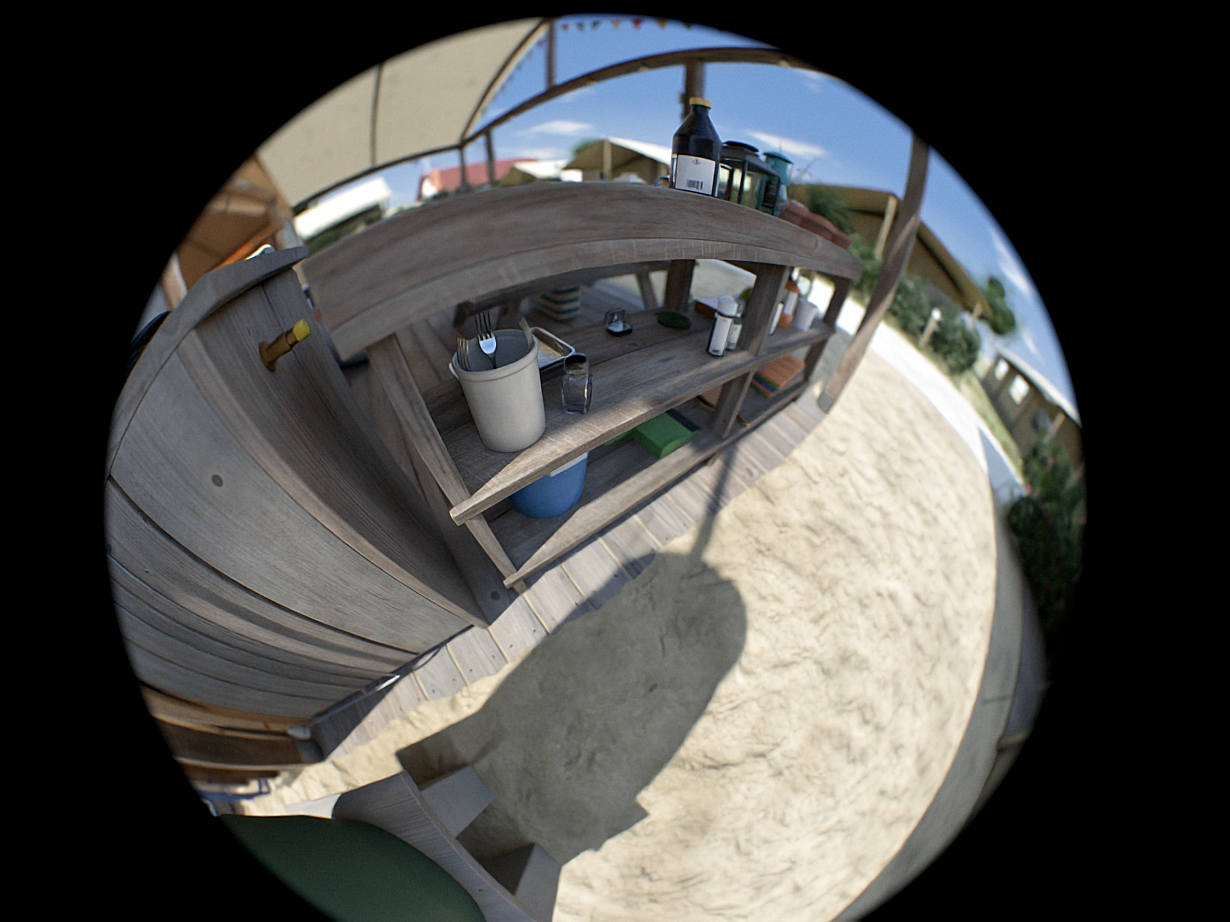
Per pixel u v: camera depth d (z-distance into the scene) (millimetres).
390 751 559
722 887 315
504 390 382
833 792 450
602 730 656
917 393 1746
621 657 764
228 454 124
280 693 343
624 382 587
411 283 173
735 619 813
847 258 516
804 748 570
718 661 752
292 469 192
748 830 442
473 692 693
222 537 147
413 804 290
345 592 342
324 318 141
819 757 540
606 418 529
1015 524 740
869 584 837
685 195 222
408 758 558
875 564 879
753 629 794
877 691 618
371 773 500
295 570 252
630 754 618
